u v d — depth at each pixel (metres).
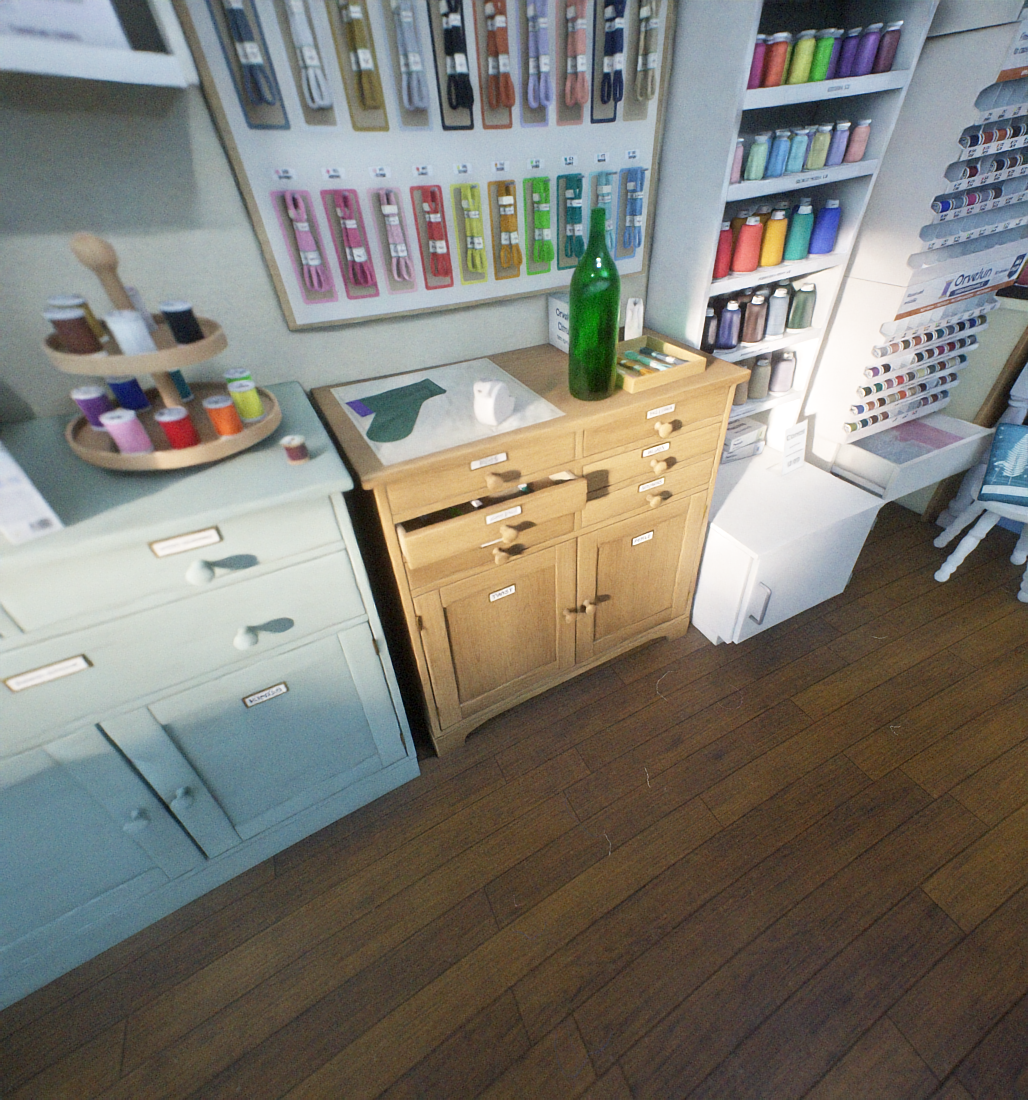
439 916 1.160
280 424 0.998
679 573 1.533
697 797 1.331
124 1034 1.069
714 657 1.657
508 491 1.179
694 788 1.347
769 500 1.598
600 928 1.137
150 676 0.894
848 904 1.175
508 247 1.193
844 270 1.495
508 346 1.356
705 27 1.134
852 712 1.512
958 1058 1.023
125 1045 1.058
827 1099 0.979
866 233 1.547
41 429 0.977
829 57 1.187
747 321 1.473
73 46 0.724
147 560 0.799
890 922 1.155
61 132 0.872
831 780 1.367
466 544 1.024
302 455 0.881
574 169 1.205
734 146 1.152
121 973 1.132
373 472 0.901
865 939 1.133
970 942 1.139
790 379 1.651
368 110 0.993
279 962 1.121
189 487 0.833
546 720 1.495
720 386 1.188
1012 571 1.947
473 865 1.227
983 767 1.403
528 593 1.270
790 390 1.697
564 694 1.559
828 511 1.549
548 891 1.186
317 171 0.998
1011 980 1.102
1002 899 1.195
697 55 1.163
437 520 1.098
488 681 1.369
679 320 1.397
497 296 1.258
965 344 1.799
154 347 0.794
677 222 1.316
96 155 0.895
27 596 0.758
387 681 1.157
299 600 0.947
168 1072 1.028
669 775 1.372
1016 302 1.787
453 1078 0.994
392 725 1.235
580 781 1.362
